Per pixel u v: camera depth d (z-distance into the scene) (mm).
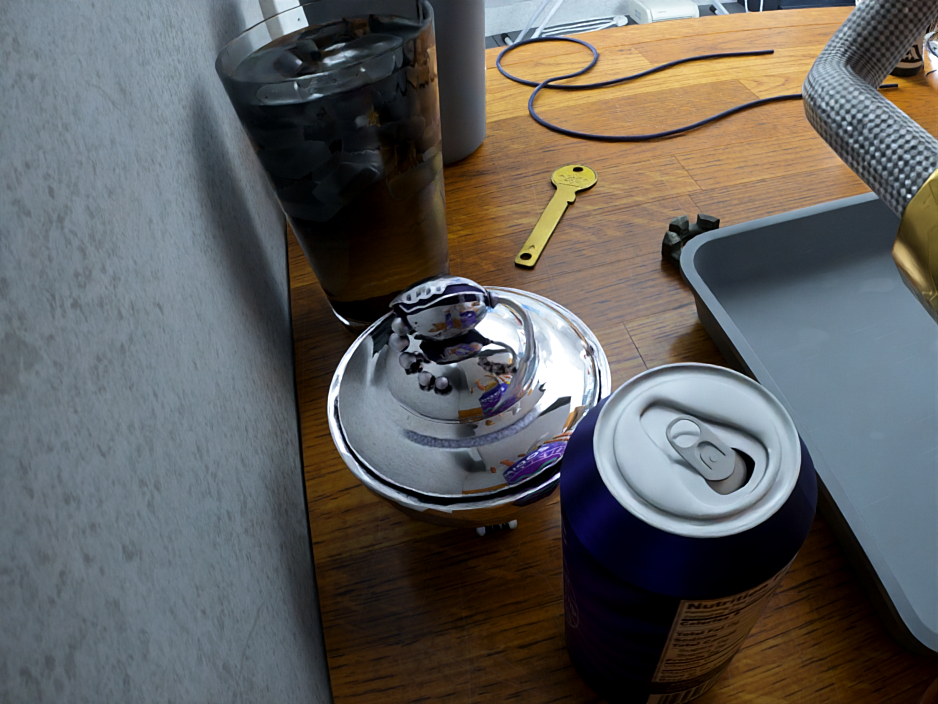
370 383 231
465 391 209
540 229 384
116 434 133
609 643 174
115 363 141
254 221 334
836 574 237
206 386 202
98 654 100
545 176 421
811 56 505
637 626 155
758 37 533
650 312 337
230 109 328
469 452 209
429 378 207
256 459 237
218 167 279
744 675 219
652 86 485
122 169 167
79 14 146
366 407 225
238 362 245
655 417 153
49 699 82
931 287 76
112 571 115
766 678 217
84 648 96
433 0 348
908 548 235
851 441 271
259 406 260
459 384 209
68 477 109
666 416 153
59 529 101
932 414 273
